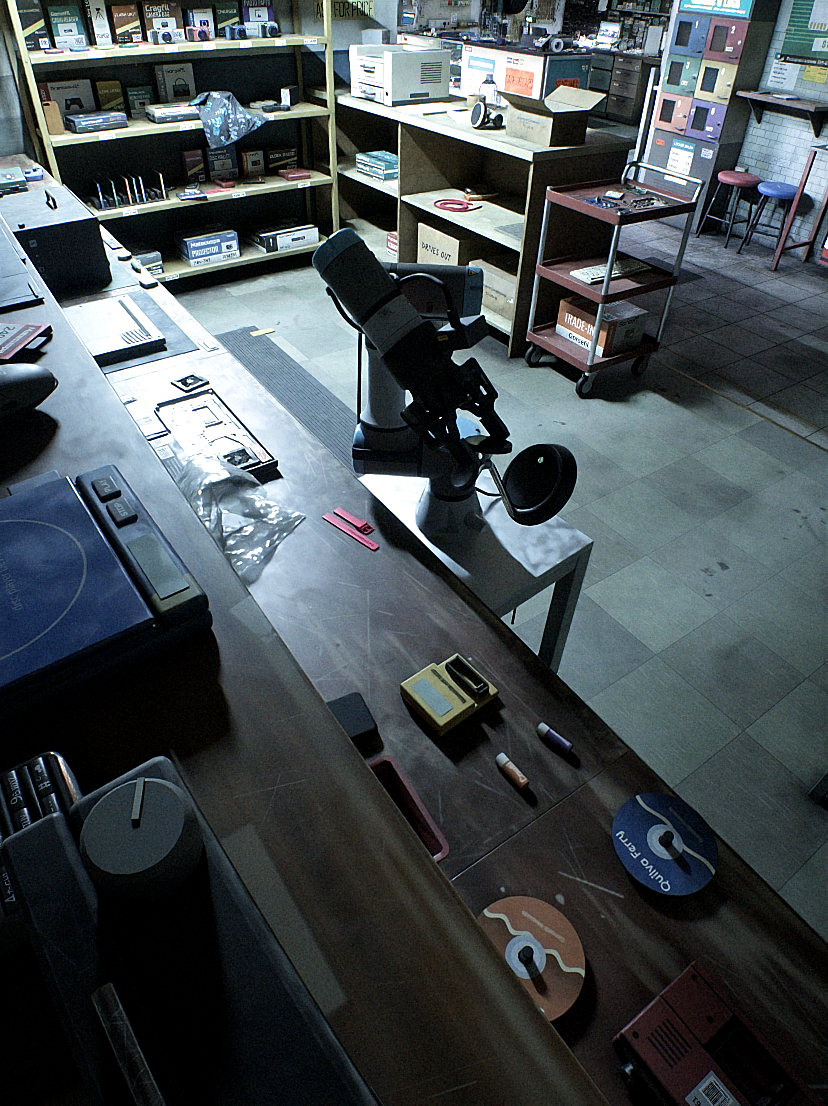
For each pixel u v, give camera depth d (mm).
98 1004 129
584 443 2722
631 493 2482
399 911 247
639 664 1891
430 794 798
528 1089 206
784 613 2048
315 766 291
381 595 1039
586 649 1927
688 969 619
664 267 4297
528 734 862
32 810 250
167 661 330
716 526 2353
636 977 653
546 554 1225
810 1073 589
